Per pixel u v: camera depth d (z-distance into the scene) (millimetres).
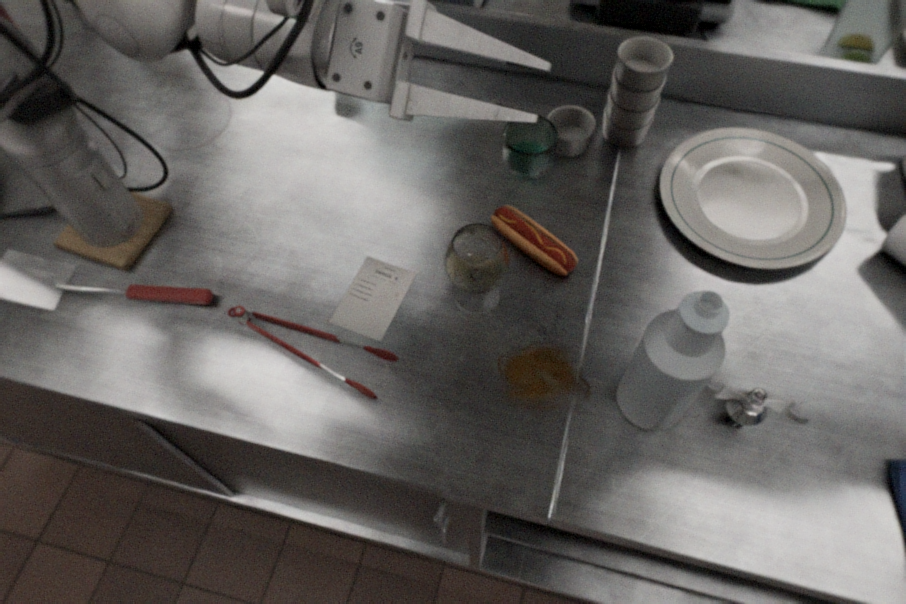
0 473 1735
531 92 1126
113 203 914
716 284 926
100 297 938
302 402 850
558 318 904
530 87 1132
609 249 960
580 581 1417
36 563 1620
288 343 894
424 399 849
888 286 918
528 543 1125
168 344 897
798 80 1029
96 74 1172
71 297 939
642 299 916
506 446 815
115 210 922
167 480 1538
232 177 1045
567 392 849
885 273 929
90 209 893
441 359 877
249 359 883
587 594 1404
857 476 788
